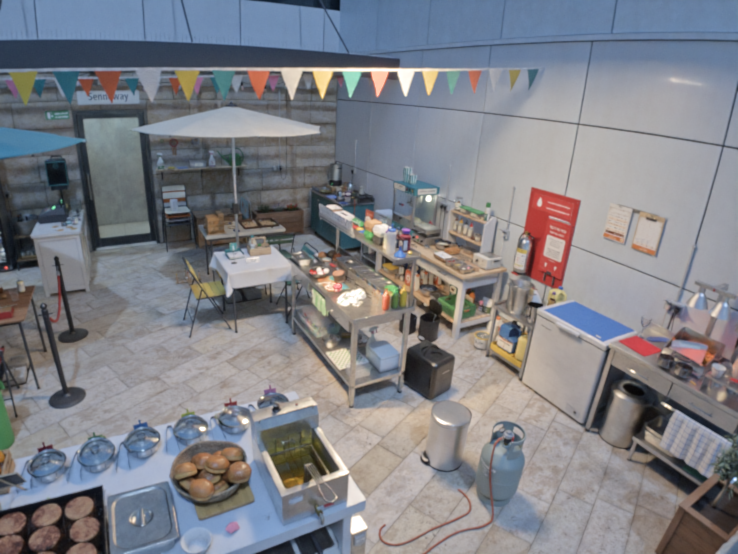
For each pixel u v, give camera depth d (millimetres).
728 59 2876
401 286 6023
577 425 3840
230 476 1928
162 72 6777
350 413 3885
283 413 2106
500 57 4773
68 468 2077
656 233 3576
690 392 2916
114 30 6237
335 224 4376
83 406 3718
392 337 5139
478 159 5340
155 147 7138
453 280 5018
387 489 3133
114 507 1798
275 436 2118
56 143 3374
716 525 2397
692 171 3258
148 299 5696
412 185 5930
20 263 6585
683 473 3020
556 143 4340
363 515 2919
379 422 3795
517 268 4797
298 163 8432
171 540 1704
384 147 7132
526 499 3082
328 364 4569
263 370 4408
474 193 5493
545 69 4296
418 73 6080
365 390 4200
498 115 4948
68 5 5827
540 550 2700
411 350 4149
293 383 4240
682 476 3274
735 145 2951
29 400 3718
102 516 1738
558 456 3485
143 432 2230
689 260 3361
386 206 7344
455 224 5627
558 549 2705
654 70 3371
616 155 3804
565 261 4445
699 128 3154
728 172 3026
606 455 3498
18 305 3791
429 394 4059
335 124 8496
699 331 3382
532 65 4424
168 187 7379
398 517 2920
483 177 5314
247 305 5695
